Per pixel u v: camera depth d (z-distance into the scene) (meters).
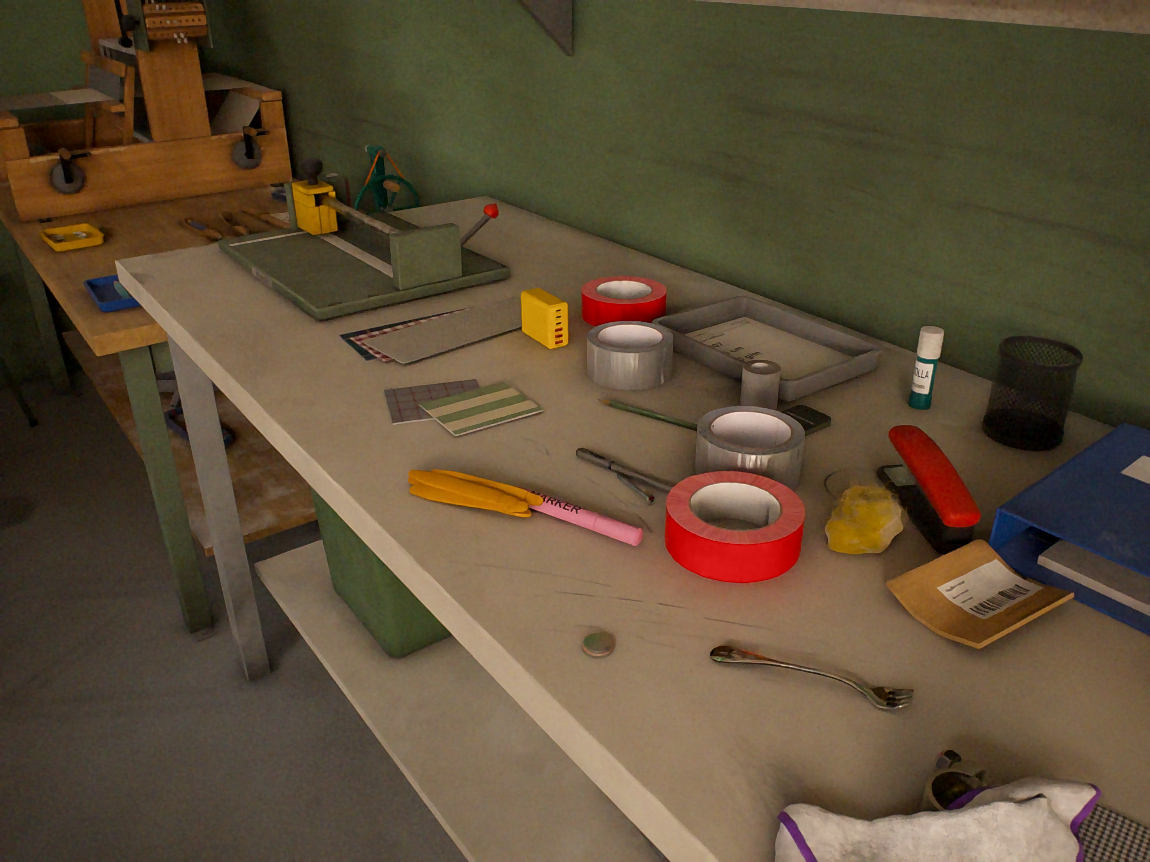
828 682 0.674
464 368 1.173
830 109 1.226
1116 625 0.728
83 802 1.679
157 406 1.861
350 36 2.297
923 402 1.064
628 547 0.826
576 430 1.024
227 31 3.001
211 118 3.131
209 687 1.946
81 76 3.069
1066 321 1.048
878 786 0.590
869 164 1.201
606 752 0.617
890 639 0.716
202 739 1.818
